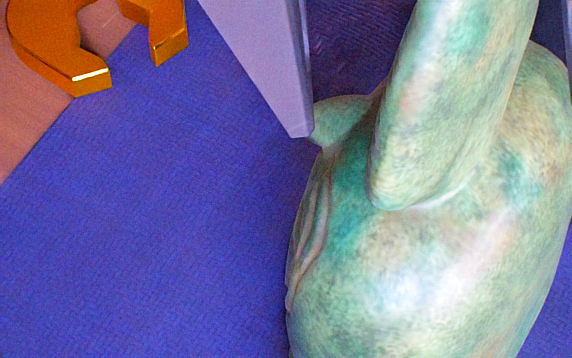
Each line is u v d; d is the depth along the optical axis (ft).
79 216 1.232
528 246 0.976
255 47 0.959
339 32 1.322
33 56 1.285
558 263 1.206
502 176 0.957
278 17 0.949
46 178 1.250
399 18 1.329
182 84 1.296
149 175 1.250
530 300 1.055
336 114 1.000
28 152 1.263
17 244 1.219
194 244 1.218
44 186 1.246
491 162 0.957
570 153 1.003
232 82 1.296
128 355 1.169
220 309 1.188
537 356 1.166
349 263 0.940
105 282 1.201
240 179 1.248
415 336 0.942
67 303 1.192
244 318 1.184
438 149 0.875
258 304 1.190
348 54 1.310
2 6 1.347
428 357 0.956
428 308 0.937
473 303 0.951
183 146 1.264
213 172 1.251
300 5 0.986
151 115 1.280
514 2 0.879
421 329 0.941
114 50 1.314
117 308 1.190
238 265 1.208
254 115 1.279
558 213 1.006
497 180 0.955
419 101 0.839
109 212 1.233
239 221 1.228
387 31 1.322
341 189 0.959
